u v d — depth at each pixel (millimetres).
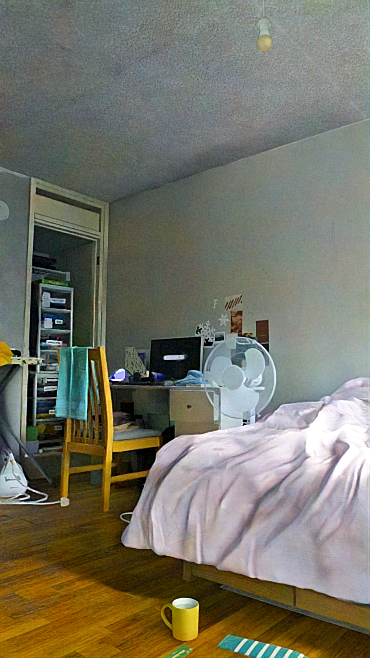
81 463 4190
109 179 4011
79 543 2338
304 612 1639
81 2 2076
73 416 3104
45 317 4324
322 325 3108
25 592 1774
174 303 3931
